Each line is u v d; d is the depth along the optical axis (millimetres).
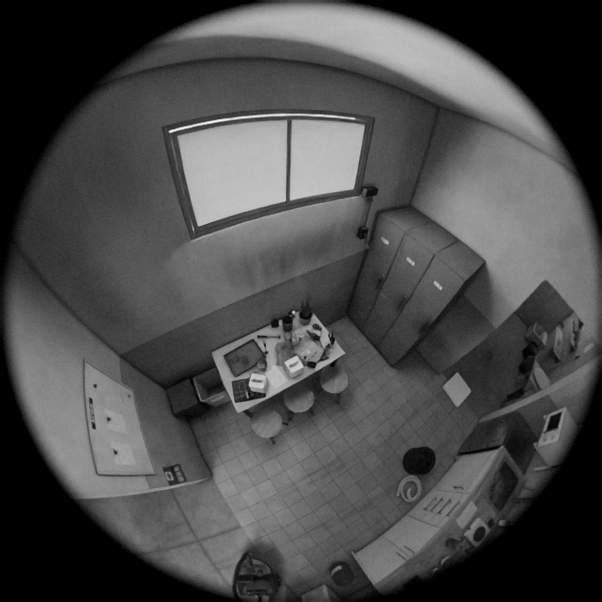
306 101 890
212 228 1223
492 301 1708
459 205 1656
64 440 442
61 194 508
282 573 1116
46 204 471
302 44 425
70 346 780
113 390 1063
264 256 1627
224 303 1733
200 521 1437
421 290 1889
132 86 414
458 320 2187
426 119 1331
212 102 680
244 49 448
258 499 1721
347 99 968
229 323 1948
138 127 573
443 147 1478
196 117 699
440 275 1634
